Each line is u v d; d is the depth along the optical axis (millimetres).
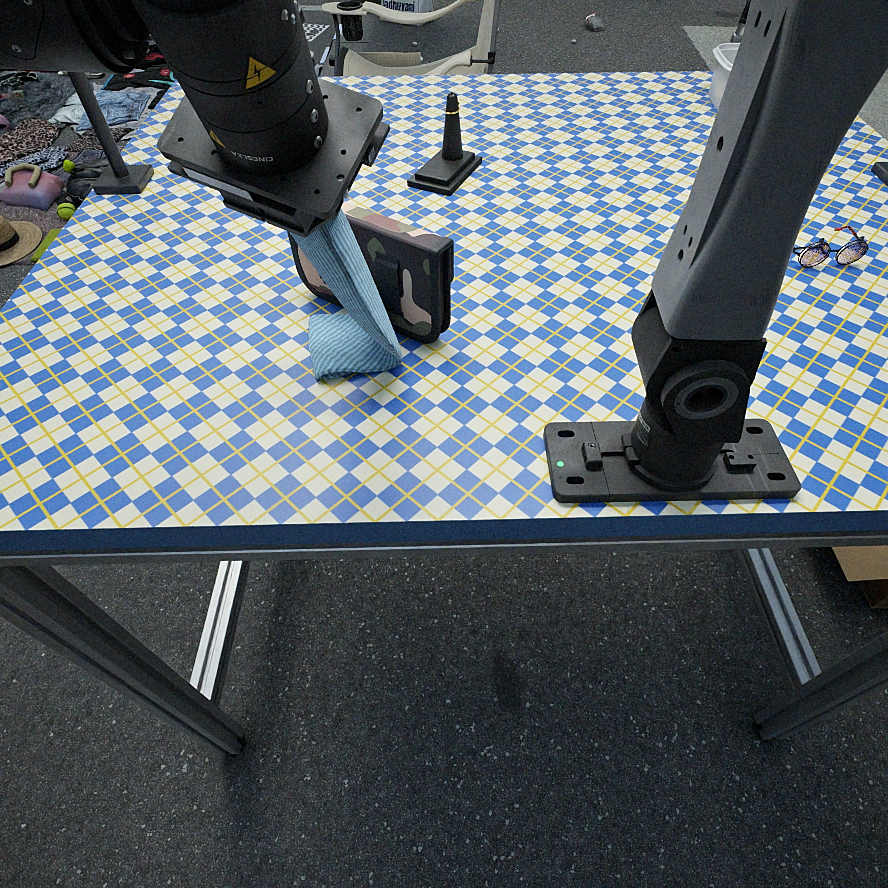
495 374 527
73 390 517
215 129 269
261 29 223
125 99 3163
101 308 593
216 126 267
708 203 283
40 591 579
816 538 485
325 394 512
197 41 218
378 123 308
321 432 483
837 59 218
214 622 1054
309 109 275
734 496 434
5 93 3219
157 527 427
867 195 732
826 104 230
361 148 300
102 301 600
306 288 613
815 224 688
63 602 612
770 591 1082
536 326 570
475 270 632
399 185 756
